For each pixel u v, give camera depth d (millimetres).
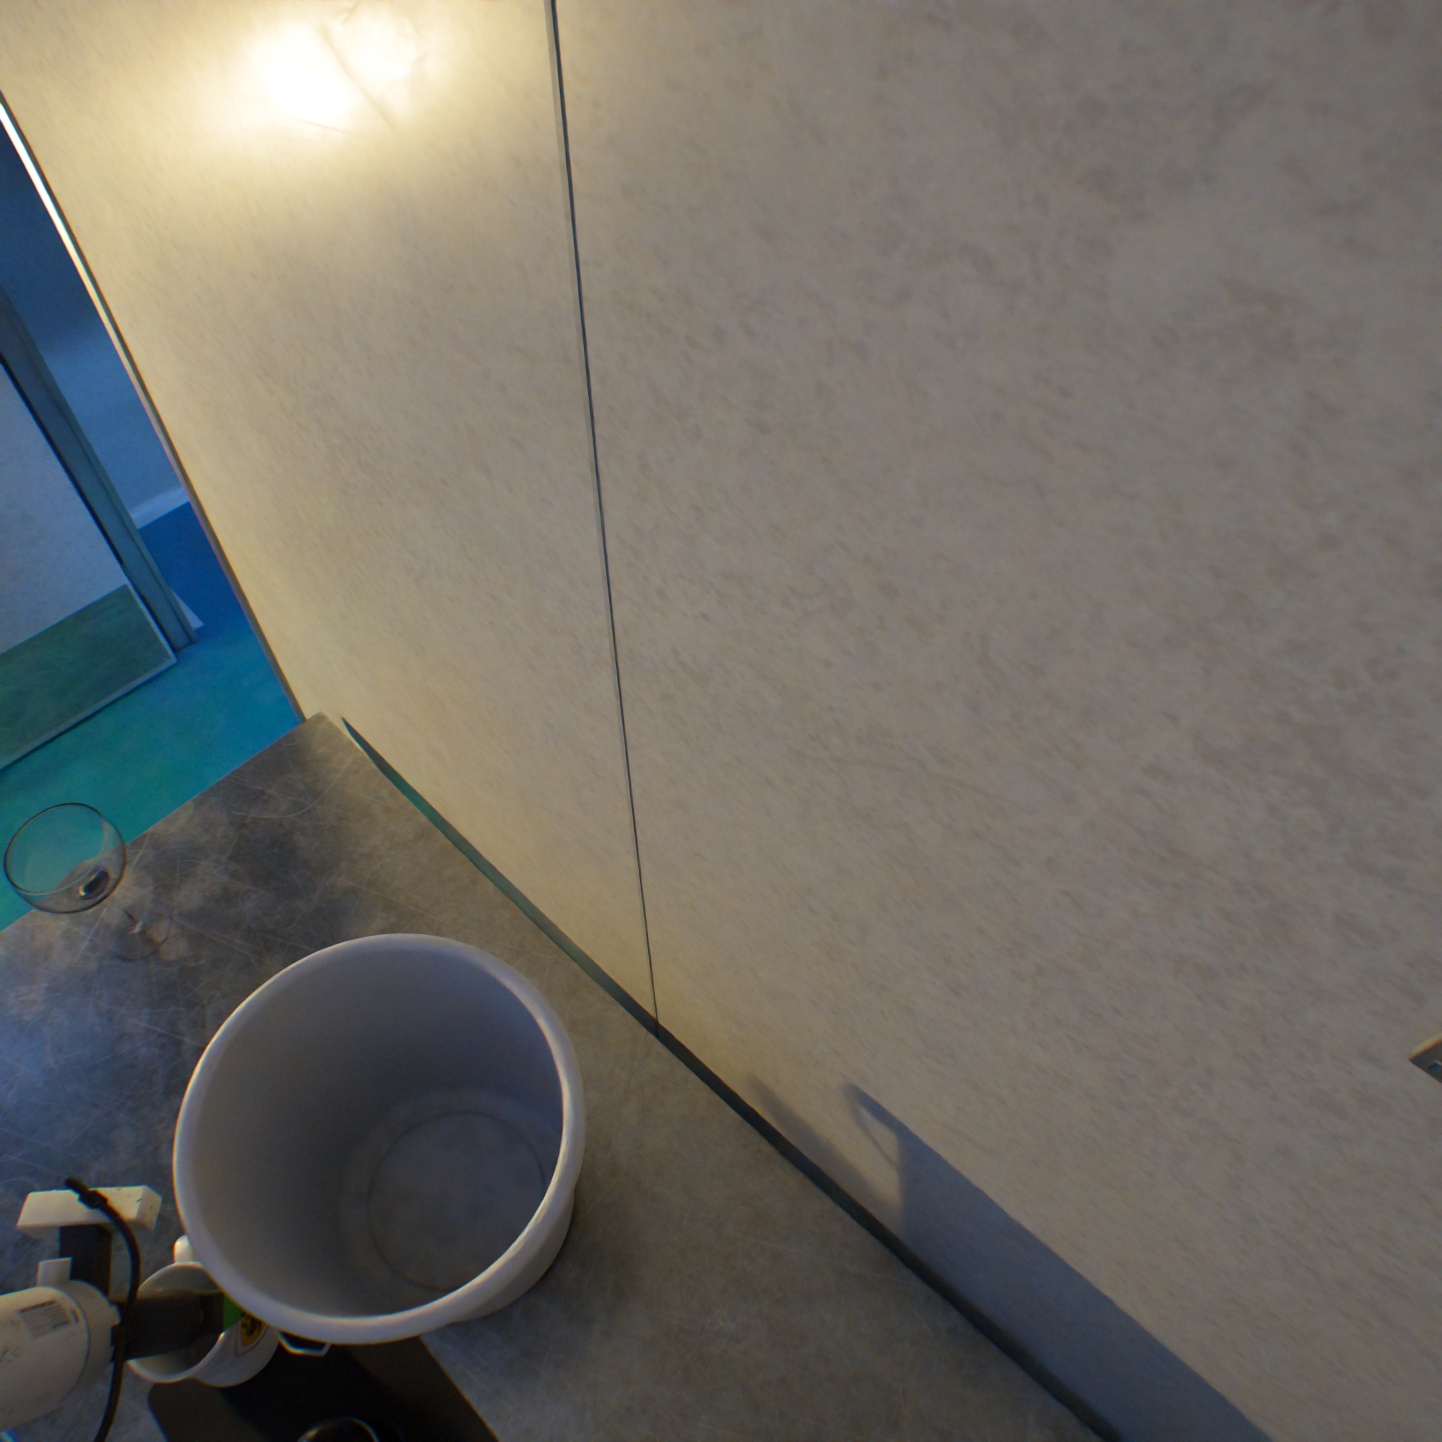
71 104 673
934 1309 854
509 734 800
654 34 286
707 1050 961
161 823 1151
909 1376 821
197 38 483
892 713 416
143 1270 856
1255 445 236
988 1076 557
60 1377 549
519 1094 946
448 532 640
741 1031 842
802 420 348
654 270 353
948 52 228
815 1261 880
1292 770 285
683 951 819
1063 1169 561
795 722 476
